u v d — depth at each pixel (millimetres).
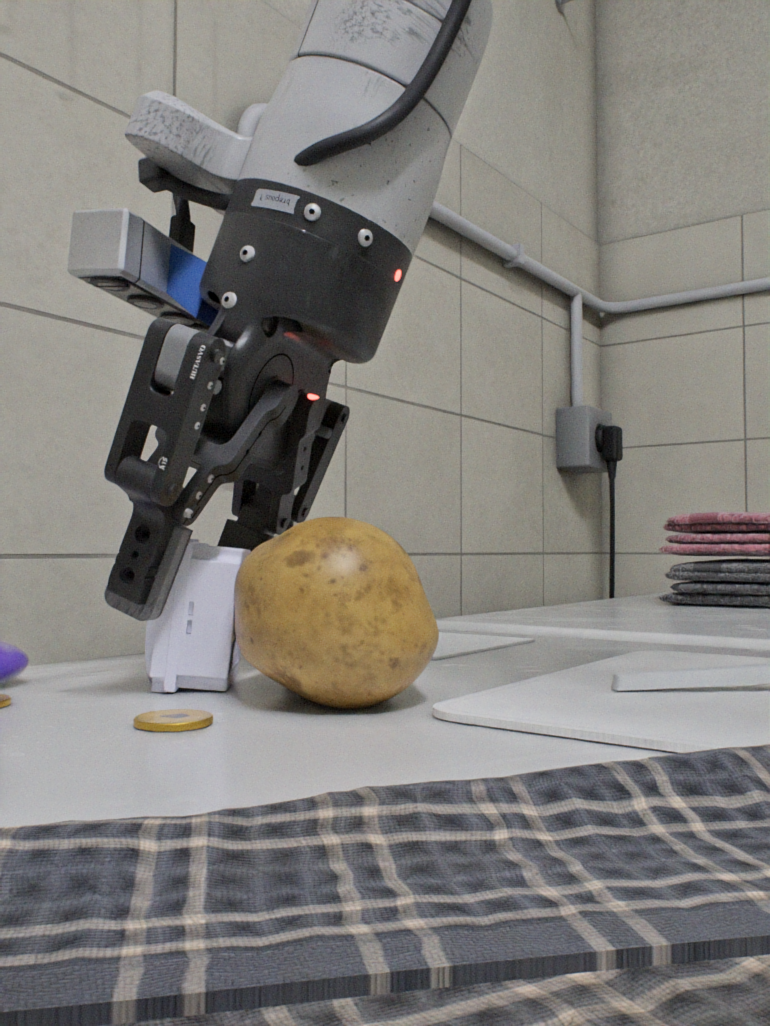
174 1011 98
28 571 532
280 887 128
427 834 147
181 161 339
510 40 1077
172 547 318
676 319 1210
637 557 1231
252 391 325
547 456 1121
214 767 220
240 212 325
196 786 202
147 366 293
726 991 104
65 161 559
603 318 1273
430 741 251
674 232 1216
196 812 182
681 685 318
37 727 269
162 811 183
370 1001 101
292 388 334
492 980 106
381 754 234
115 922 116
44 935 112
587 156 1265
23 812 182
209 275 330
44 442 542
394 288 341
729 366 1166
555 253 1154
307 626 279
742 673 321
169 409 291
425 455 890
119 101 594
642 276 1241
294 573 284
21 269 533
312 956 107
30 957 106
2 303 522
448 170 940
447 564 920
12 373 526
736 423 1159
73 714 290
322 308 319
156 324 293
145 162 362
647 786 166
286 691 338
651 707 287
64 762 225
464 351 958
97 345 575
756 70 1165
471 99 995
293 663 285
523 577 1059
